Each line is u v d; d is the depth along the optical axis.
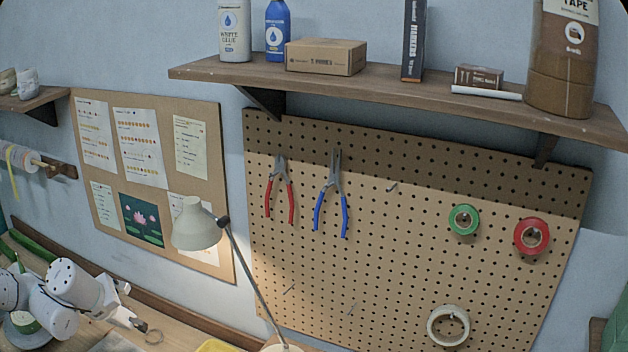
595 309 0.747
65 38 1.109
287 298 1.082
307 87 0.620
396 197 0.834
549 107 0.511
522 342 0.835
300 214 0.953
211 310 1.290
